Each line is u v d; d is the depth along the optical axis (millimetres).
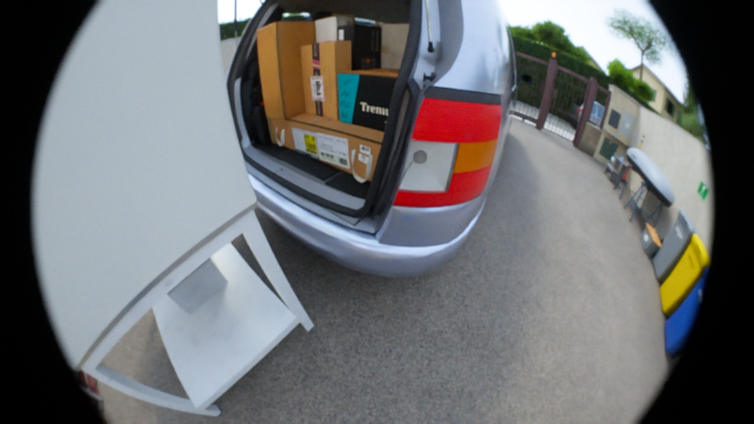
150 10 93
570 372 622
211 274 838
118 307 186
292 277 1267
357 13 1546
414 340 979
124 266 209
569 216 1697
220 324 758
